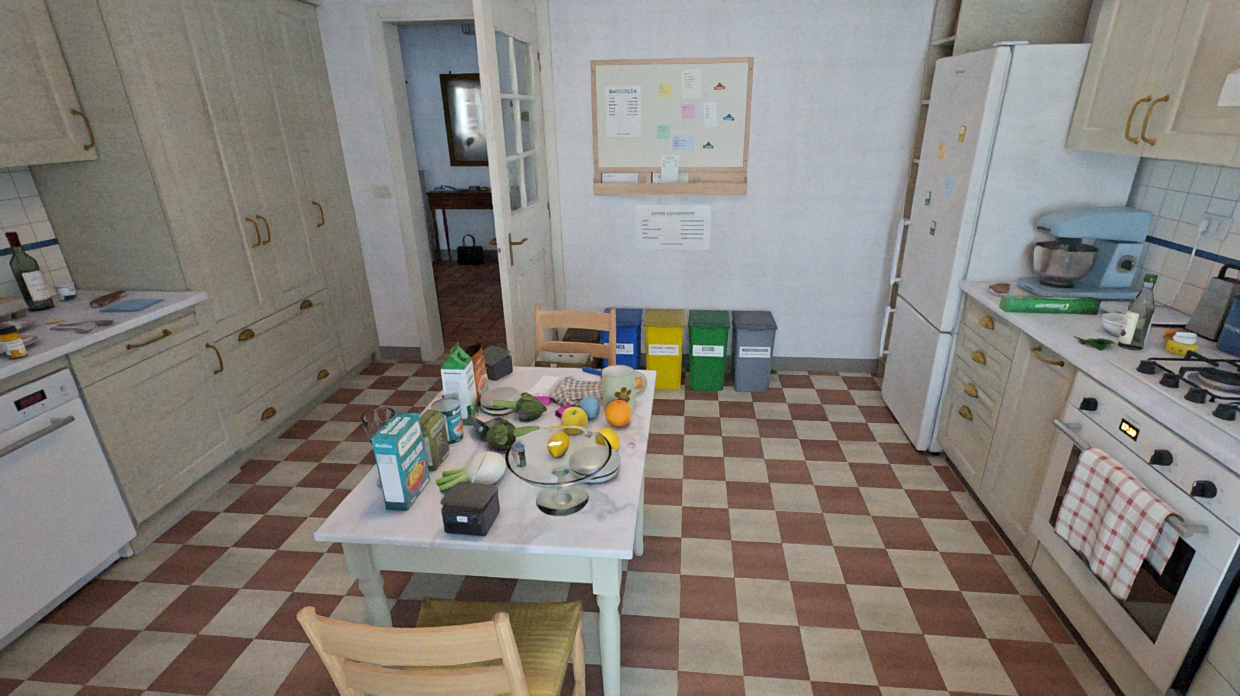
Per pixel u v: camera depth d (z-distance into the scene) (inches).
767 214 135.50
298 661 71.71
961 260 97.15
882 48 120.71
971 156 92.32
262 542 91.73
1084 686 67.49
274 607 79.61
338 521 50.73
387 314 154.37
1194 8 66.28
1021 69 86.00
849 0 118.06
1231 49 61.65
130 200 91.66
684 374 148.26
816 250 137.58
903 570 84.71
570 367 82.67
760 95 126.17
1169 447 54.55
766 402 133.63
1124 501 56.18
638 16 122.65
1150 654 56.16
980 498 92.13
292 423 125.84
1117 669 62.51
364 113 135.37
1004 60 85.77
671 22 122.50
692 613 77.89
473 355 68.02
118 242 94.60
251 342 110.59
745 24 121.38
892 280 120.63
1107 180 90.54
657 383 139.60
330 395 139.08
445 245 263.08
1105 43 80.57
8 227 88.62
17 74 78.44
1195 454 51.76
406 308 153.20
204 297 96.08
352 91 133.77
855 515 96.27
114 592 82.41
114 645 74.16
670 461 111.63
